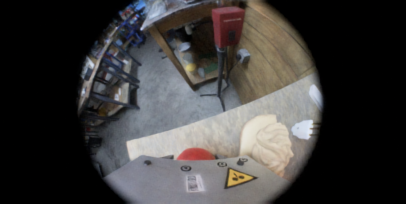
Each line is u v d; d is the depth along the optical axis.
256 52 0.375
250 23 0.284
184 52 1.056
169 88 1.192
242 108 0.137
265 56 0.325
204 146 0.135
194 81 0.929
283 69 0.250
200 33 1.142
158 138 0.155
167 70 1.292
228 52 0.579
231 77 0.961
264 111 0.127
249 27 0.310
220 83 0.601
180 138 0.147
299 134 0.080
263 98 0.132
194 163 0.059
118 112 1.380
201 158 0.089
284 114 0.115
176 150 0.142
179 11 0.223
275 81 0.328
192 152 0.098
